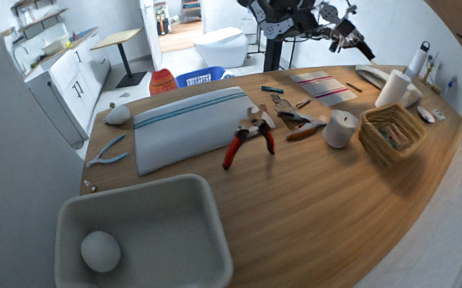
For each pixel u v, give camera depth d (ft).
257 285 0.743
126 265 0.746
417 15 2.328
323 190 1.101
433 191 0.818
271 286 0.737
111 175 1.137
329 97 1.806
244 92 1.769
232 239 0.908
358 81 2.152
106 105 6.533
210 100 1.650
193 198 0.954
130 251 0.803
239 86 1.877
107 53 8.121
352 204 1.022
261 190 1.109
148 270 0.748
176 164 1.224
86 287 0.551
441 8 0.353
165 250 0.833
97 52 6.725
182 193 0.904
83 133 4.981
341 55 5.382
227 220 0.980
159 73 5.739
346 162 1.247
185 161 1.243
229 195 1.085
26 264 0.447
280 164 1.238
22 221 0.563
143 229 0.898
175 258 0.809
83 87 5.252
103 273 0.688
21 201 0.609
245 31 9.755
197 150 1.285
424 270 0.274
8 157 0.570
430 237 0.409
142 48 8.930
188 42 11.178
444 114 1.883
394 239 0.666
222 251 0.621
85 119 5.185
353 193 1.075
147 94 6.920
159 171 1.182
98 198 0.743
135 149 1.263
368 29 3.944
